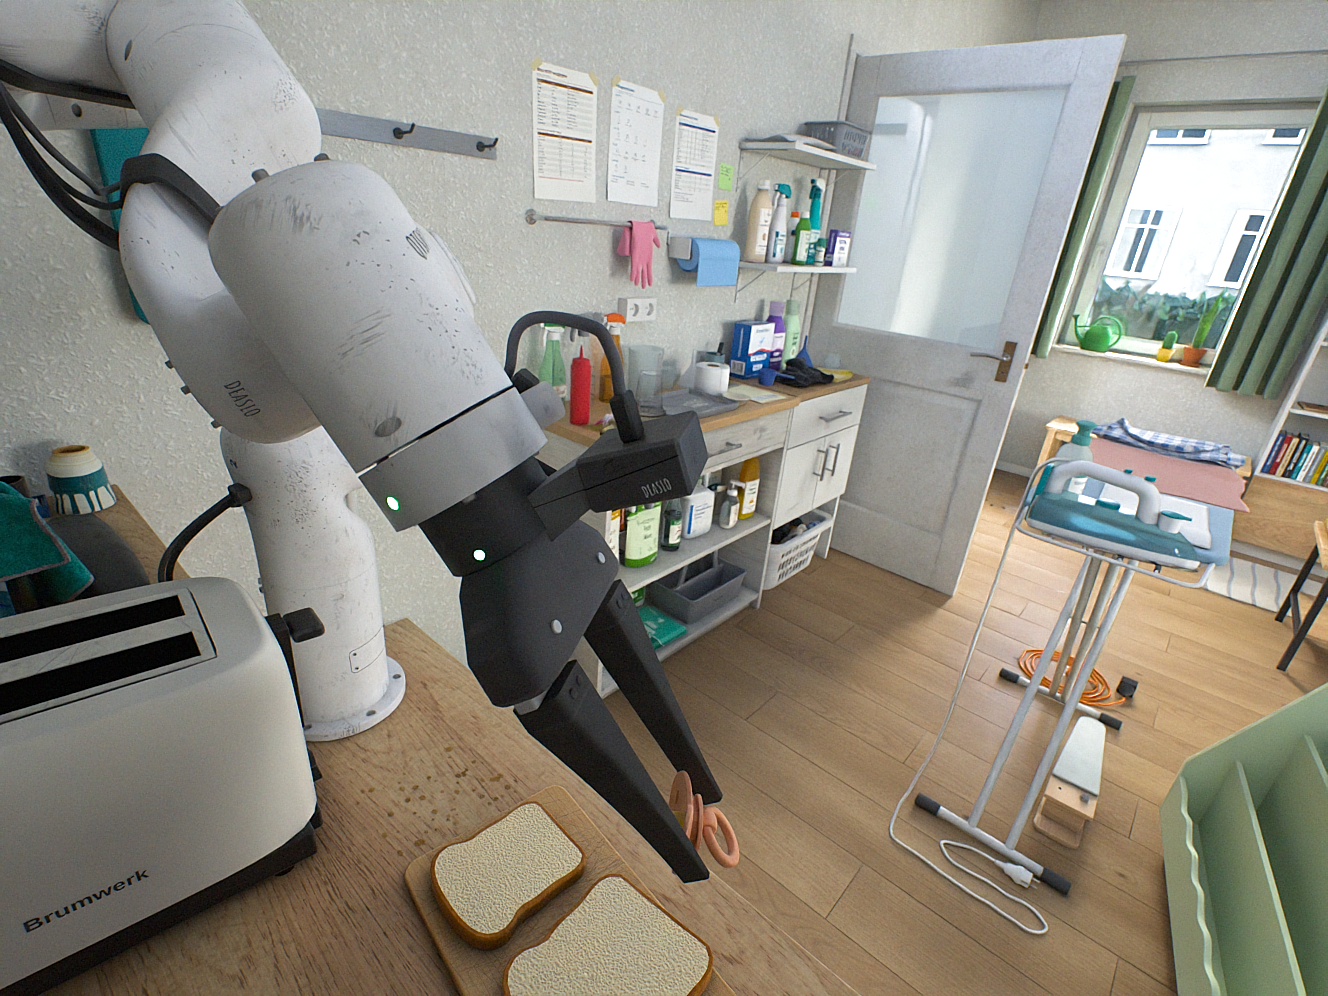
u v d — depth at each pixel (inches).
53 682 15.48
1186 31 130.81
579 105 64.76
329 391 9.33
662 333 85.34
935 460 104.88
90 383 43.54
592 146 67.51
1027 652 95.74
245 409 11.50
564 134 64.56
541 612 10.26
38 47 13.32
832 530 120.76
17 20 12.87
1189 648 100.40
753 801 66.66
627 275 77.27
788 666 87.92
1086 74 80.21
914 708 82.11
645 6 66.81
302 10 45.55
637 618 13.38
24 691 15.15
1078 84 80.97
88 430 44.26
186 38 12.99
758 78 83.18
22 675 15.09
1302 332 126.29
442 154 56.22
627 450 9.38
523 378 11.57
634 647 12.88
